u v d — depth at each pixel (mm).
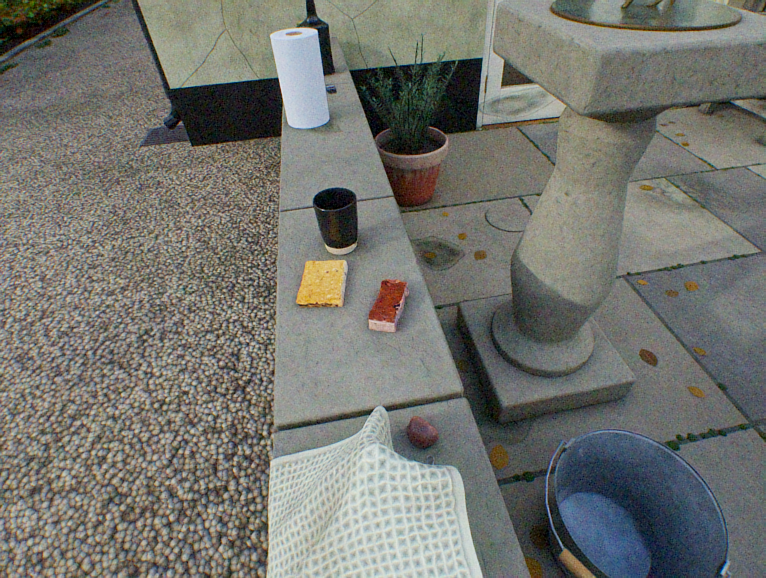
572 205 824
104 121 2561
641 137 713
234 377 1131
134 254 1551
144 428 1027
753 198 1847
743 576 833
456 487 342
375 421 394
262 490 908
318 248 787
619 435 826
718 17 583
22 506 894
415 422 489
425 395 549
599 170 760
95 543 838
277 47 1068
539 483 992
